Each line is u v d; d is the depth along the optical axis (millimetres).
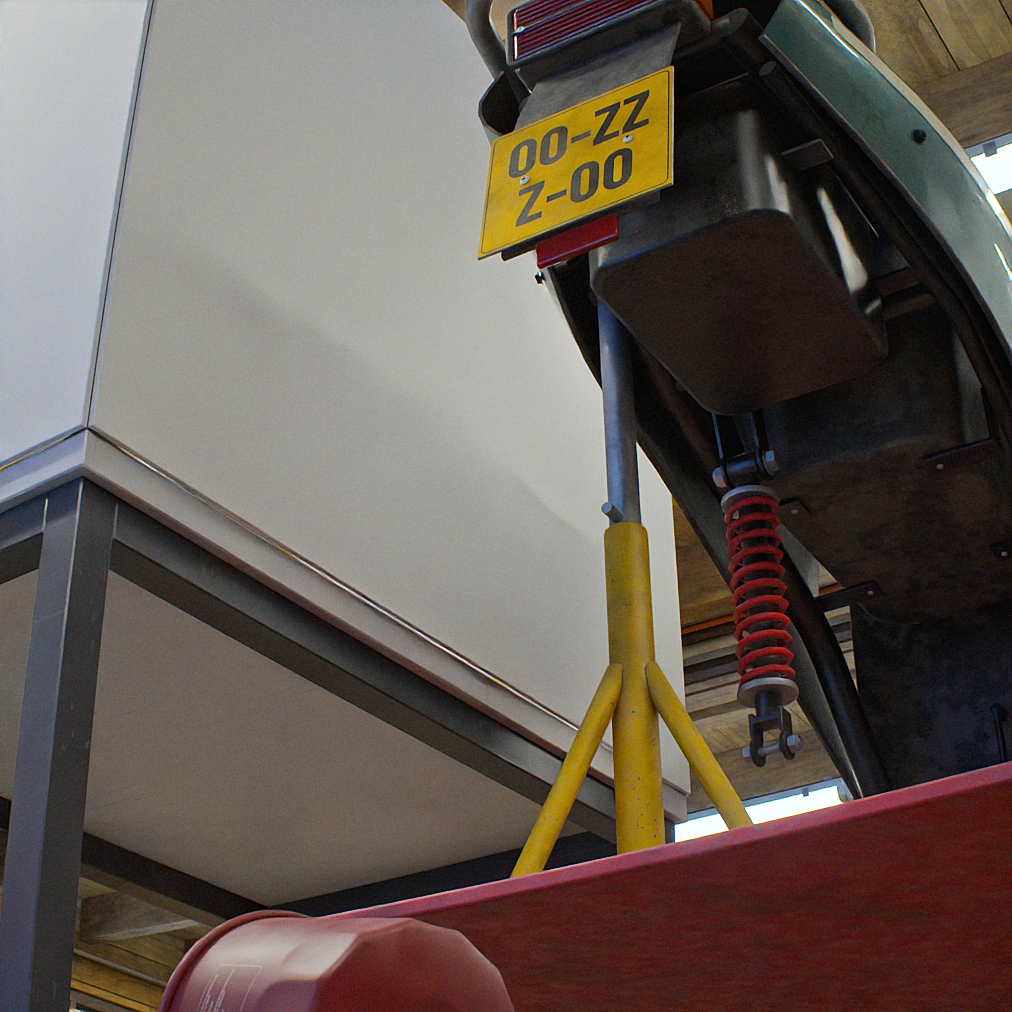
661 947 1069
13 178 1578
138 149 1491
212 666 1619
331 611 1535
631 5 1303
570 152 1202
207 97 1603
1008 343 1456
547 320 2049
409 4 2008
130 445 1369
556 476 1948
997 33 2867
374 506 1631
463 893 998
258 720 1722
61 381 1380
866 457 1537
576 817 1845
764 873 955
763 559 1489
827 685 1757
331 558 1549
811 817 903
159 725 1732
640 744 1269
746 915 1018
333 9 1854
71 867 1199
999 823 901
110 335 1388
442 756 1799
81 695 1262
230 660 1609
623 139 1176
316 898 2171
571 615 1880
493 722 1717
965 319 1470
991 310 1433
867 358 1447
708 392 1487
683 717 1268
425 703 1630
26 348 1433
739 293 1373
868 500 1599
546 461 1939
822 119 1361
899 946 1084
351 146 1797
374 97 1869
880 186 1403
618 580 1340
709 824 5333
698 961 1097
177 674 1633
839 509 1612
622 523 1364
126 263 1432
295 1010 535
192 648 1588
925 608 1781
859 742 1736
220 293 1530
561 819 1215
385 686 1585
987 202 1449
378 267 1768
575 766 1242
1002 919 1046
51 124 1581
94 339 1379
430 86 1987
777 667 1424
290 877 2116
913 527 1641
